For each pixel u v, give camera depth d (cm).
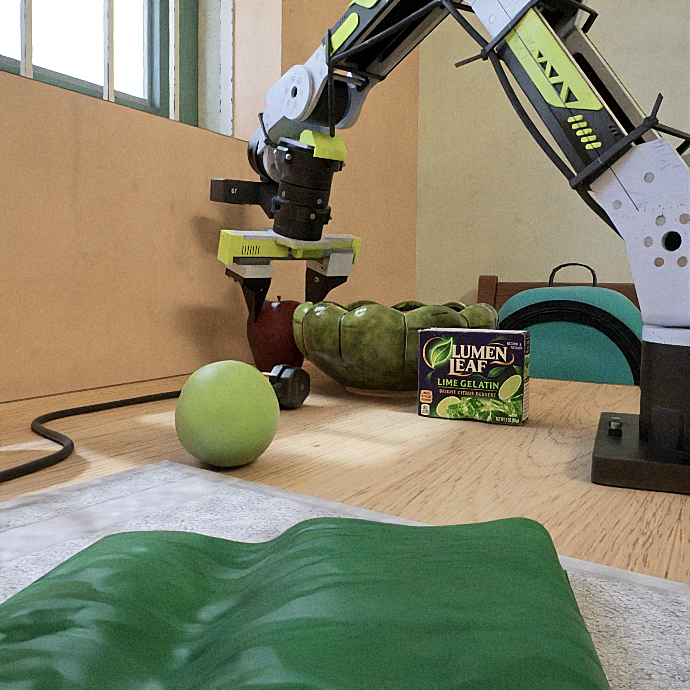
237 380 36.1
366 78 66.5
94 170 67.5
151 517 28.7
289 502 31.0
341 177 109.5
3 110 58.5
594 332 94.8
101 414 53.5
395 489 34.5
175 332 78.7
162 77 97.3
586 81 41.6
